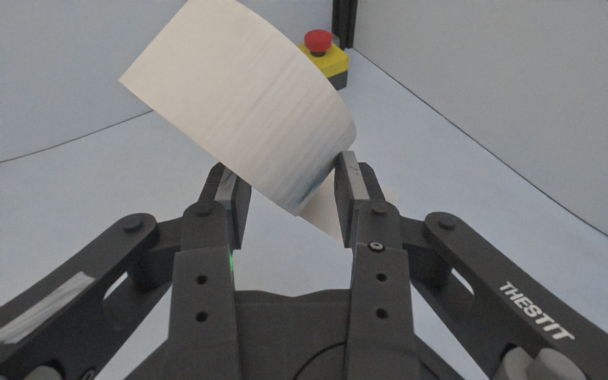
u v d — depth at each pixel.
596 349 0.066
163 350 0.063
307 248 0.349
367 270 0.073
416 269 0.099
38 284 0.074
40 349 0.067
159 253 0.091
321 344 0.064
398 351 0.056
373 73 0.538
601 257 0.341
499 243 0.350
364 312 0.064
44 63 0.380
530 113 0.362
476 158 0.424
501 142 0.409
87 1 0.362
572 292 0.320
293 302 0.073
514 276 0.079
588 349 0.065
